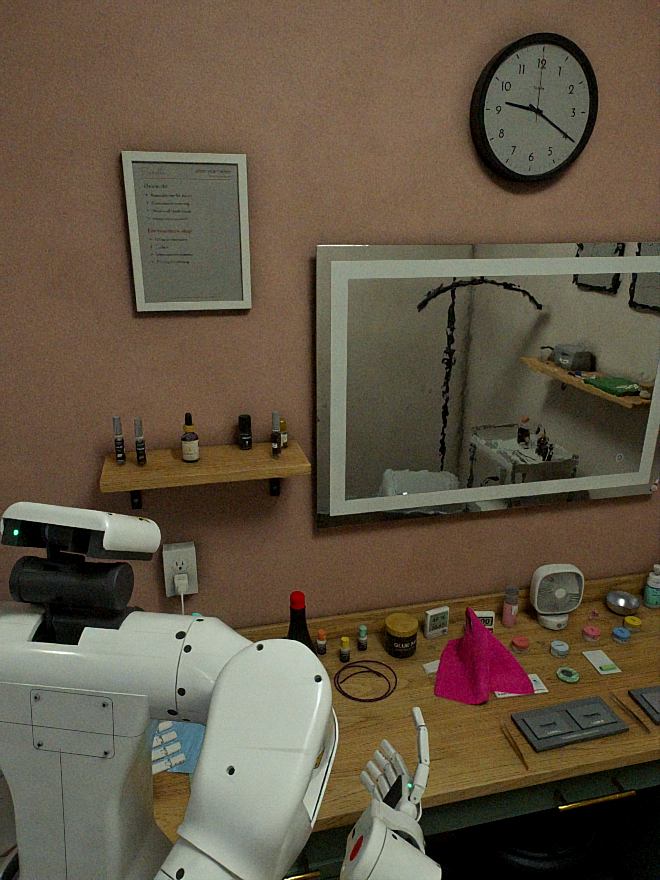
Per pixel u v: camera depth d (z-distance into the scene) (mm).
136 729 627
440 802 1199
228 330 1321
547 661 1542
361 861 740
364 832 787
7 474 1312
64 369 1271
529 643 1572
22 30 1081
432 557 1627
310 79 1205
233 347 1335
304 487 1478
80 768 644
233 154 1193
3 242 1175
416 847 836
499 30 1256
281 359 1367
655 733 1332
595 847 1451
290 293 1326
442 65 1252
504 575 1700
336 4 1176
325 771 641
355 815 1159
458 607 1678
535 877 1402
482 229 1377
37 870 680
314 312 1350
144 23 1117
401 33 1216
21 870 684
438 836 1969
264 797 521
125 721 625
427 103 1268
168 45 1135
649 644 1606
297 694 569
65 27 1093
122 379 1303
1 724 645
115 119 1153
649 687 1443
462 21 1235
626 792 1289
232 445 1391
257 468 1266
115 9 1101
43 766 650
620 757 1277
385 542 1579
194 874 513
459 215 1356
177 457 1322
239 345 1336
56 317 1236
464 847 1502
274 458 1318
